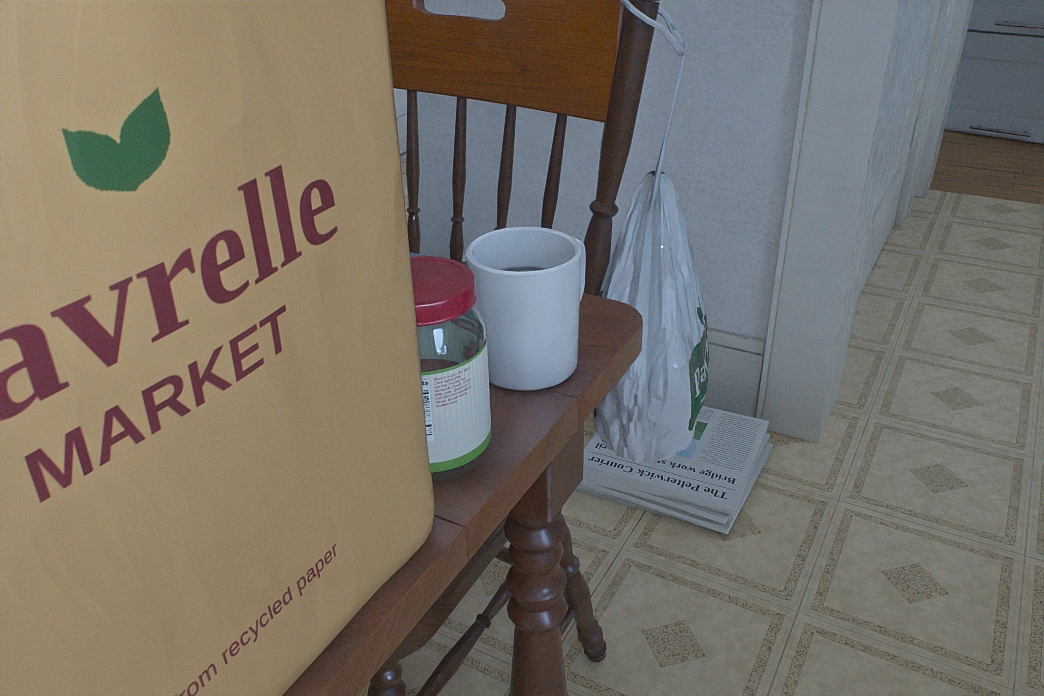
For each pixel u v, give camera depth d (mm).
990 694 1274
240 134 306
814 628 1381
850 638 1363
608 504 1642
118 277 275
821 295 1640
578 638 1309
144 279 283
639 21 854
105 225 266
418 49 1033
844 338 1790
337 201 364
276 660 400
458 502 535
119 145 263
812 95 1487
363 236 384
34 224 247
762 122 1568
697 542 1550
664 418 998
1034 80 3306
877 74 1425
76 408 275
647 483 1581
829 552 1523
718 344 1806
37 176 244
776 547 1536
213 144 295
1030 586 1450
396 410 441
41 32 235
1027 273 2434
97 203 262
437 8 1784
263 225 327
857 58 1428
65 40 241
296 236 346
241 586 372
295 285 351
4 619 276
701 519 1567
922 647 1347
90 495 290
